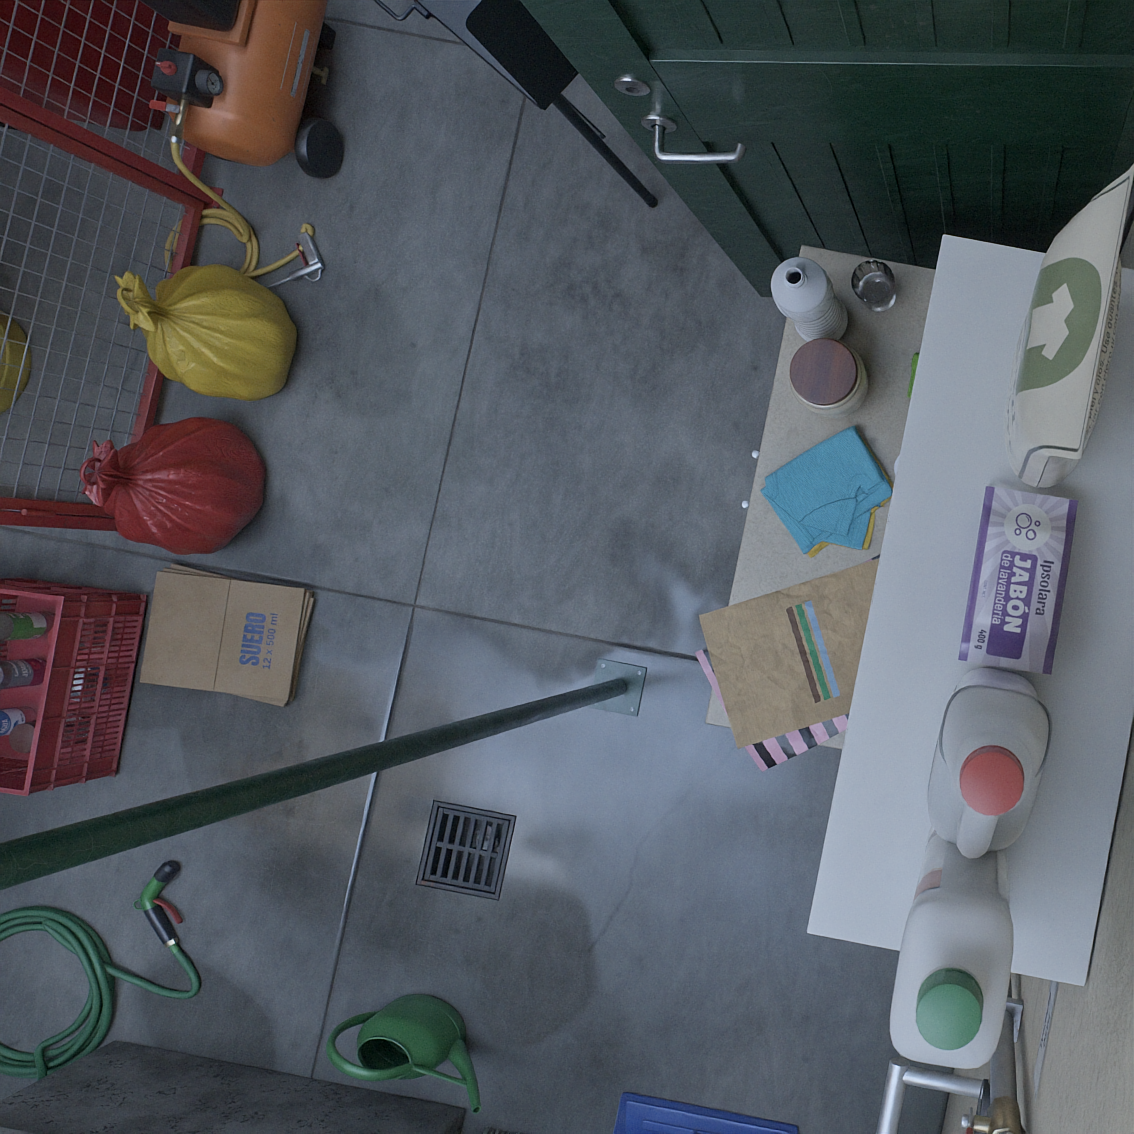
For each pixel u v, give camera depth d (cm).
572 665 255.3
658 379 259.0
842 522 167.1
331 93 262.8
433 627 255.8
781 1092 250.1
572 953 251.8
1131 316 83.7
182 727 254.6
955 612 82.5
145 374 259.1
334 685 255.1
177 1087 236.7
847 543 168.1
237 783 125.0
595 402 258.7
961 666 82.2
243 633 252.5
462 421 258.5
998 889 64.2
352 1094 246.4
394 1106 244.9
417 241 260.8
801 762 254.1
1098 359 58.3
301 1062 250.4
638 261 260.6
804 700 167.2
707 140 166.6
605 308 260.0
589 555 256.8
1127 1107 59.8
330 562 256.6
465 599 256.2
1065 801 81.7
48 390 258.9
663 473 257.8
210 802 119.2
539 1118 249.8
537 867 252.8
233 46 231.5
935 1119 249.7
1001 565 78.1
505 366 259.2
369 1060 239.2
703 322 259.8
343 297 260.1
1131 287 83.8
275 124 239.0
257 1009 251.1
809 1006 251.1
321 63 263.2
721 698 167.4
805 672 167.5
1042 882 81.4
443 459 258.0
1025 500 80.7
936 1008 55.0
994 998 58.5
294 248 260.7
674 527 257.1
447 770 254.0
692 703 254.9
